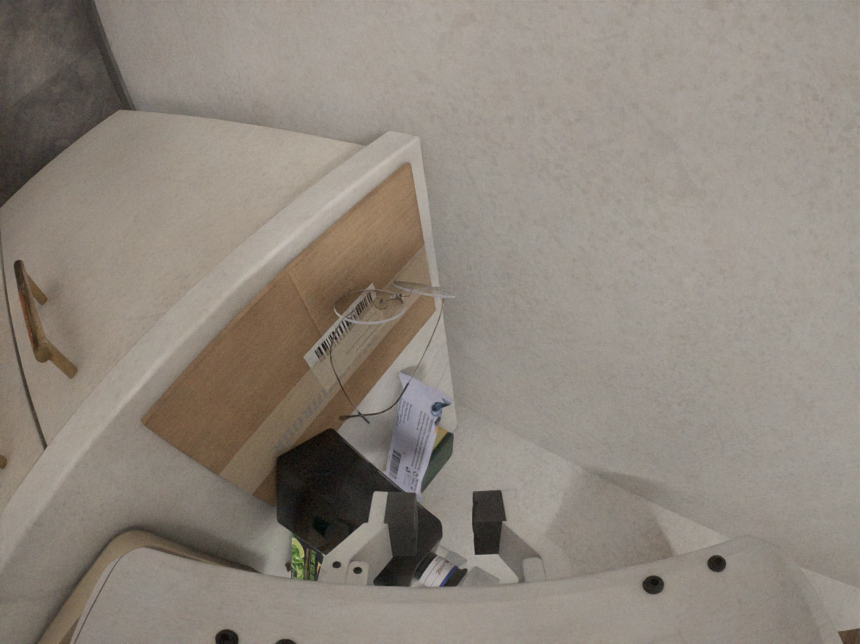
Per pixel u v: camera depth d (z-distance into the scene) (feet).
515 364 1.694
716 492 1.438
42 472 0.468
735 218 0.736
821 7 0.331
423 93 1.013
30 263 1.020
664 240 0.899
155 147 1.385
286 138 1.188
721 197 0.729
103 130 1.835
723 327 0.939
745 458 1.191
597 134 0.822
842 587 1.172
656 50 0.608
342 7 0.922
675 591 0.254
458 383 2.151
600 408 1.547
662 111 0.691
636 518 1.802
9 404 0.641
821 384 0.802
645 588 0.262
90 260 0.942
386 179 0.913
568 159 0.915
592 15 0.631
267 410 0.861
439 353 1.586
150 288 0.819
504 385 1.876
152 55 1.632
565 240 1.097
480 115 0.969
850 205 0.517
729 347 0.965
